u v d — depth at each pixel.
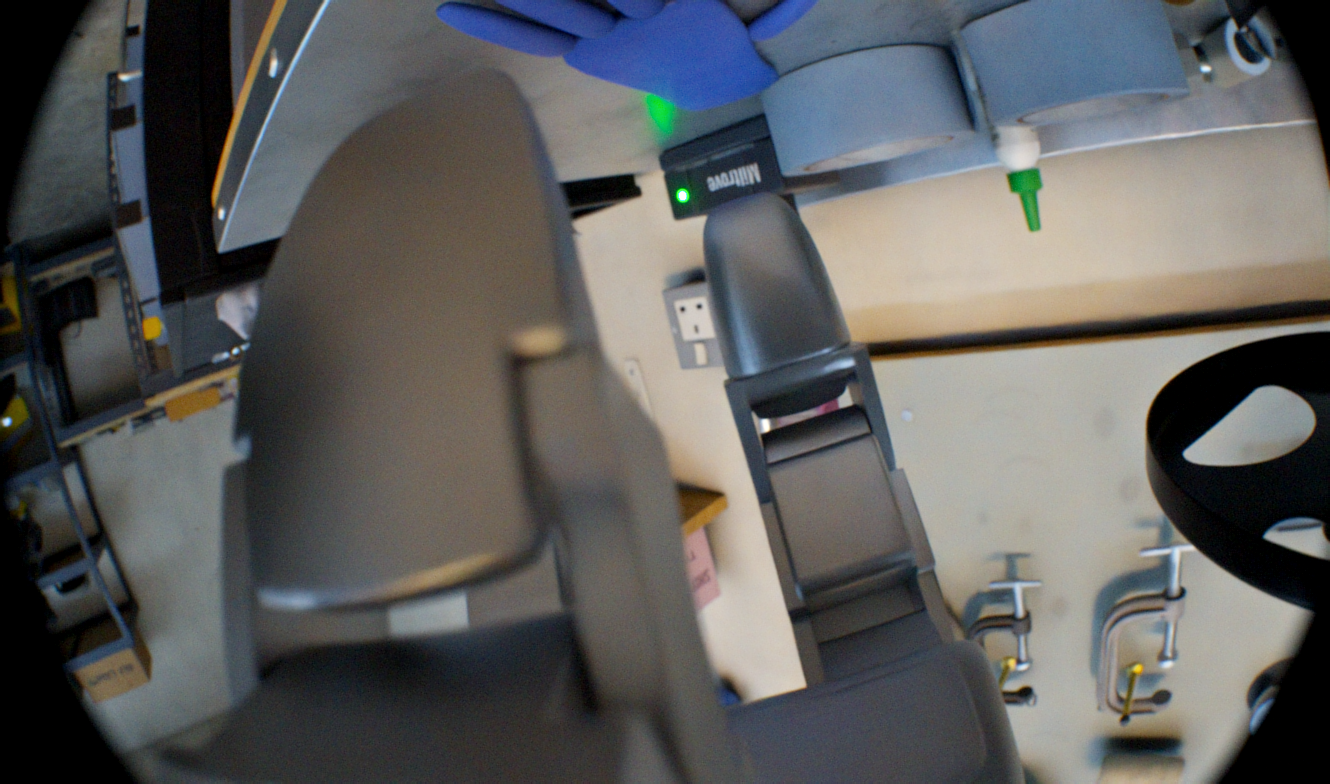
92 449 1.973
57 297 1.651
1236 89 0.254
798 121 0.281
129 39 0.498
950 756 0.058
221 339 0.718
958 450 0.489
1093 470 0.408
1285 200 0.263
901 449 0.526
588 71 0.186
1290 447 0.276
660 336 0.731
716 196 0.407
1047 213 0.414
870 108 0.257
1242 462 0.311
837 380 0.119
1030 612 0.440
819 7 0.188
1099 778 0.379
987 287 0.467
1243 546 0.052
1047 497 0.441
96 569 1.553
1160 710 0.344
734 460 0.710
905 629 0.088
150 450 2.244
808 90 0.269
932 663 0.072
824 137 0.272
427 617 1.812
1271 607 0.292
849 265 0.548
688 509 0.716
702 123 0.363
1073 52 0.184
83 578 1.680
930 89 0.254
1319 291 0.256
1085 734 0.442
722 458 0.722
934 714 0.065
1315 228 0.248
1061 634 0.451
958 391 0.476
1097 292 0.402
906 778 0.057
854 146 0.265
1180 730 0.361
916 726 0.064
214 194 0.255
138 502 2.151
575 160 0.381
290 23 0.115
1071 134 0.360
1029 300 0.445
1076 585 0.434
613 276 0.754
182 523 2.333
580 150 0.353
